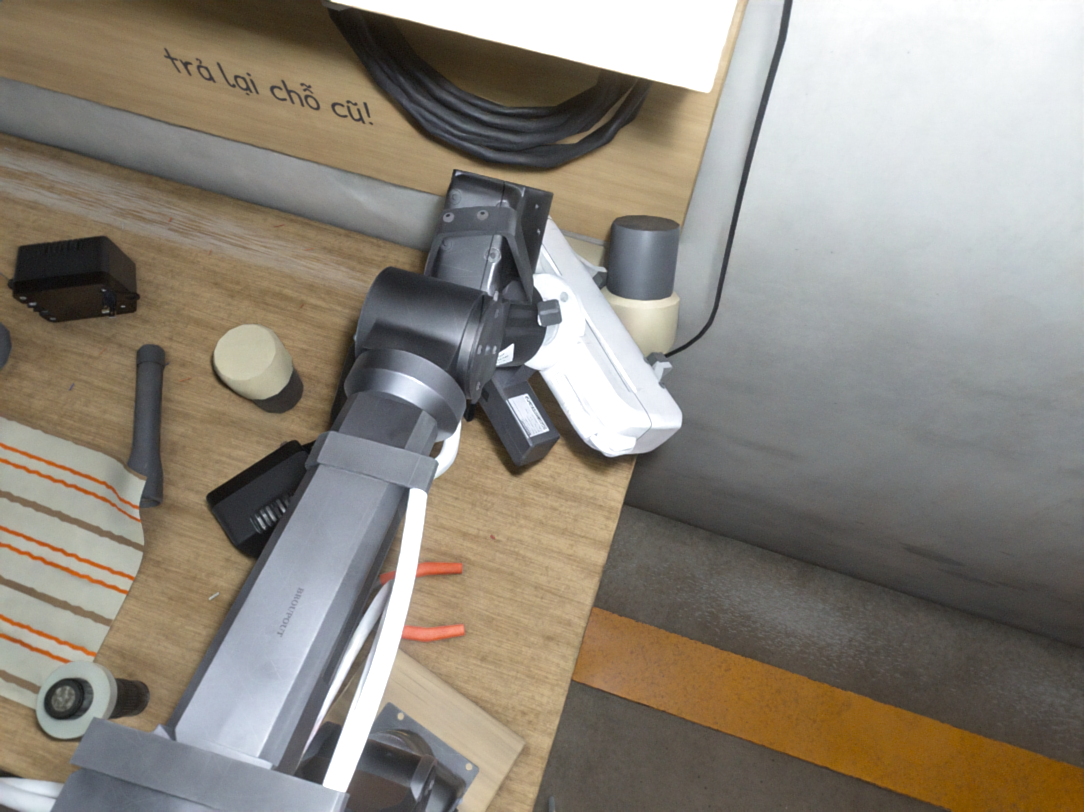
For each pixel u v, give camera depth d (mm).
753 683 1339
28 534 724
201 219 845
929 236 570
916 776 1285
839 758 1296
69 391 776
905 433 870
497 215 391
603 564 710
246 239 836
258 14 555
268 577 295
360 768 507
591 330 515
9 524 727
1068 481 852
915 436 869
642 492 1424
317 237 836
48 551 718
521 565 710
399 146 646
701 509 1402
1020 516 978
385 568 710
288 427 760
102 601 701
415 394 342
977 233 552
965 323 651
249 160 780
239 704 267
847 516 1185
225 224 843
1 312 808
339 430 335
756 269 676
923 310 653
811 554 1436
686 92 494
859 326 705
